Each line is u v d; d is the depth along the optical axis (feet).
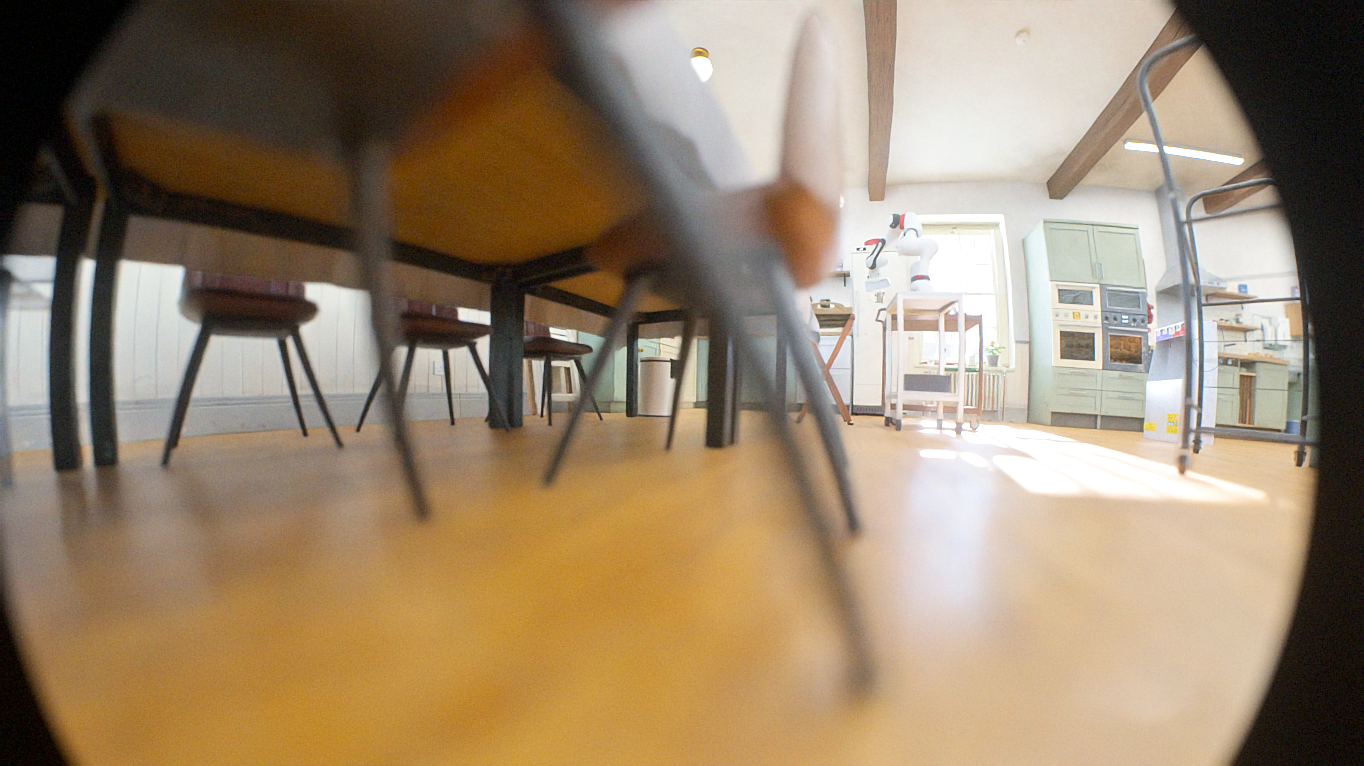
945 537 1.187
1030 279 9.812
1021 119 6.811
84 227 1.024
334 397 5.221
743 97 8.988
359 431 4.458
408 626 0.685
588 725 0.489
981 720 0.399
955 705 0.446
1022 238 10.008
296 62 0.398
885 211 12.674
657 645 0.706
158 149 1.149
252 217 2.284
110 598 0.411
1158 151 1.402
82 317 1.855
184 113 0.372
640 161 0.374
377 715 0.434
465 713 0.481
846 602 0.463
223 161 1.571
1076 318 8.148
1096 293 7.644
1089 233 7.470
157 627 0.415
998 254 10.906
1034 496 1.595
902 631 0.689
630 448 3.575
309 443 3.241
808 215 1.511
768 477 0.470
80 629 0.287
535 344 6.131
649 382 8.690
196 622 0.483
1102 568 0.735
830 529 0.442
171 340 2.948
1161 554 0.695
